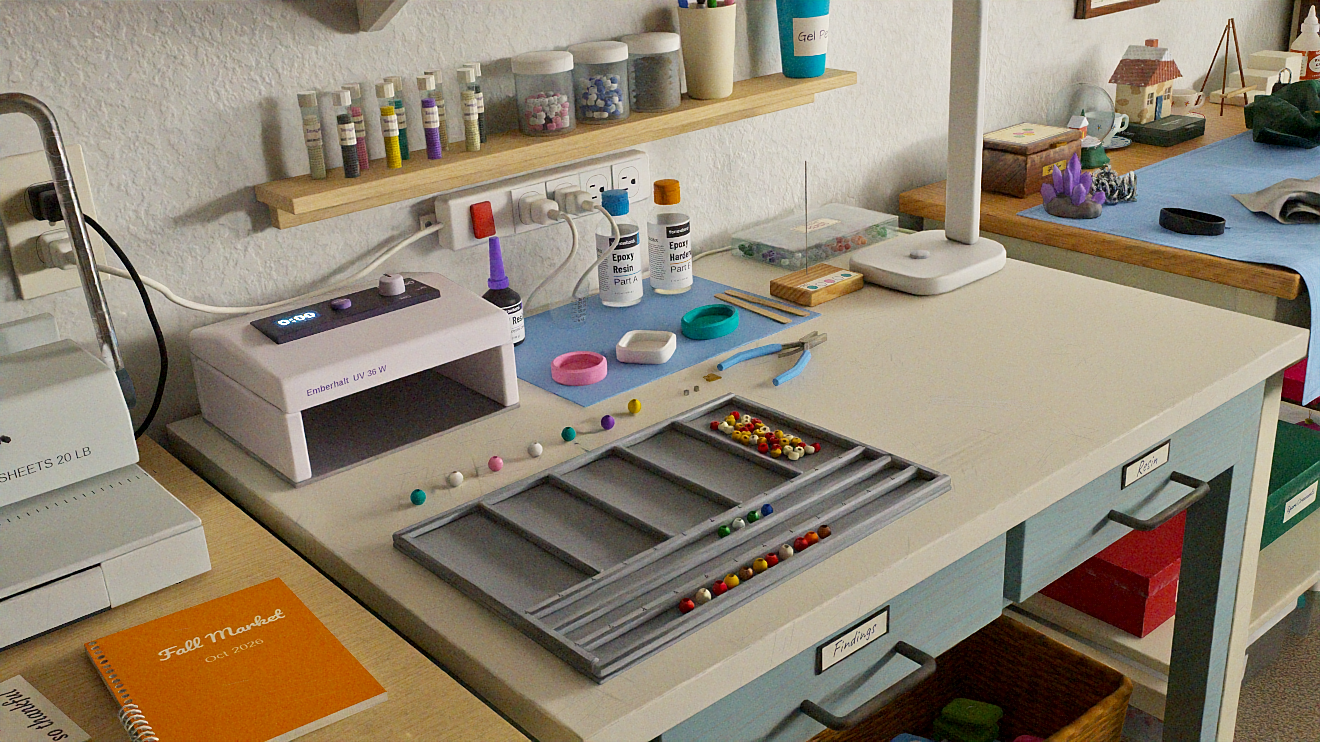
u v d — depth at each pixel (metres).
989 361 1.177
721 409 1.101
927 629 0.949
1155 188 1.665
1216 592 1.293
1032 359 1.177
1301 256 1.377
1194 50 2.130
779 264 1.463
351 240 1.229
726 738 0.828
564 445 1.061
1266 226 1.495
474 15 1.252
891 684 0.937
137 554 0.857
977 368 1.164
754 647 0.793
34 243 1.041
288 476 1.018
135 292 1.110
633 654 0.773
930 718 1.538
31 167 1.025
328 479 1.026
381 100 1.212
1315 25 2.165
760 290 1.386
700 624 0.808
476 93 1.236
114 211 1.081
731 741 0.832
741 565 0.859
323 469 1.034
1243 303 1.413
